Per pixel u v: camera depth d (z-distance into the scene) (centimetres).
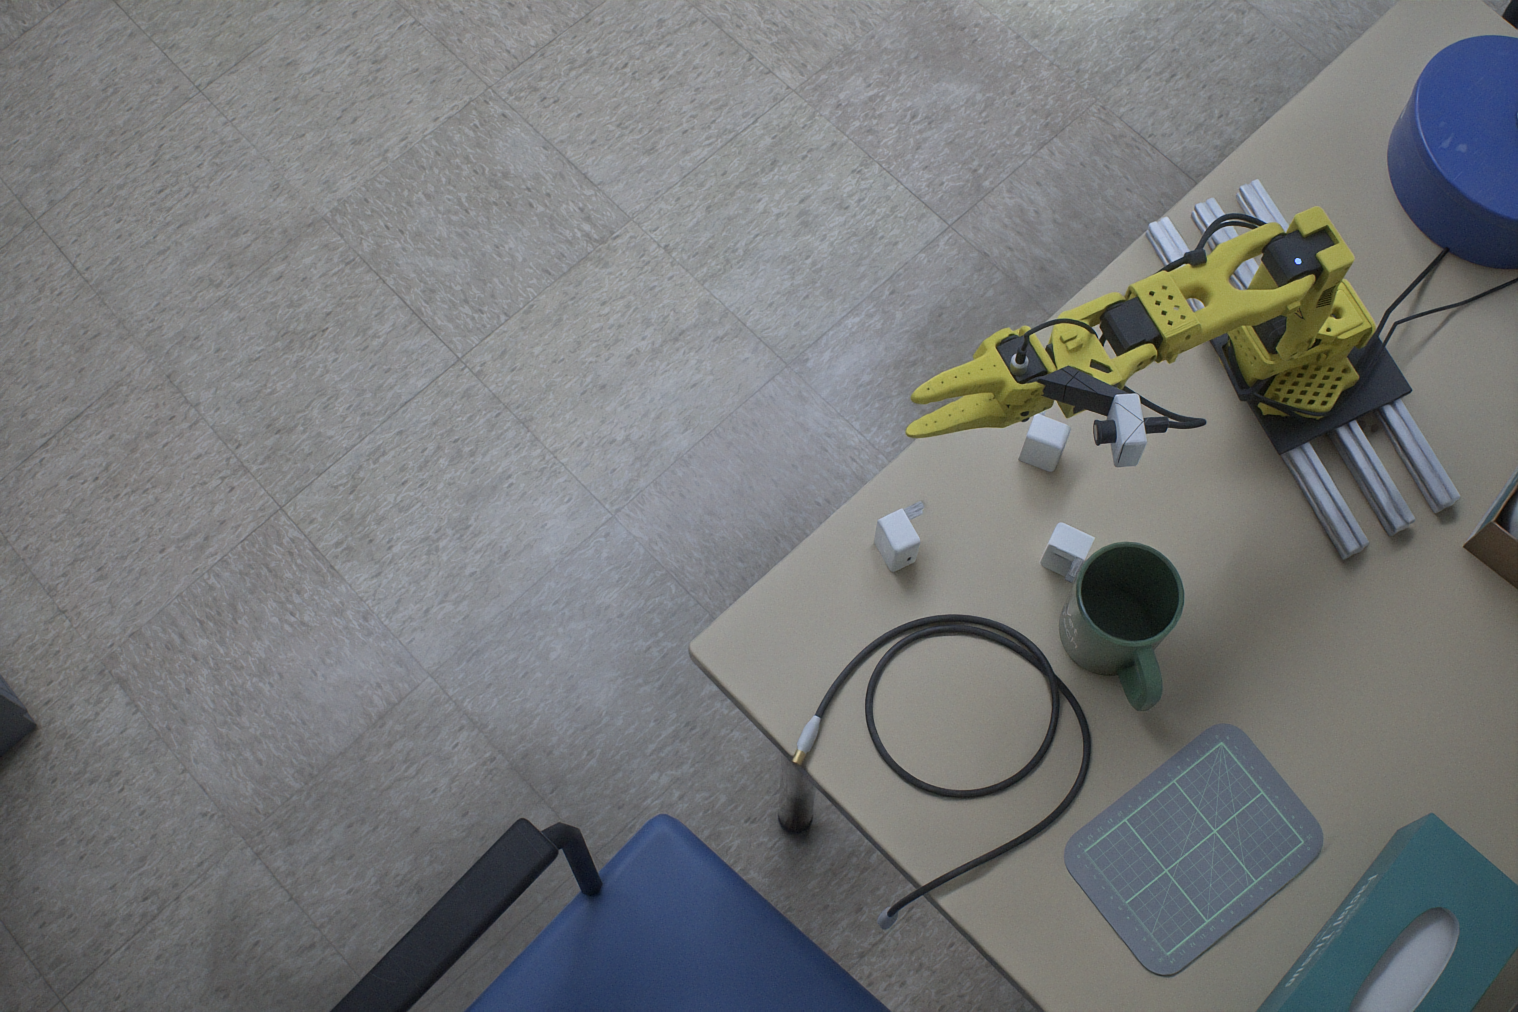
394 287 229.1
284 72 241.9
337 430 221.8
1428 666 133.4
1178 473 139.4
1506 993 124.1
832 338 225.9
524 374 224.4
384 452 220.7
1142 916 126.6
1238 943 126.0
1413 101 142.5
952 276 229.0
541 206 233.3
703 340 225.9
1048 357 110.8
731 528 216.7
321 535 216.7
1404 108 147.3
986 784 130.5
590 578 214.5
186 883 201.1
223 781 205.5
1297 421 138.1
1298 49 242.2
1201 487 139.0
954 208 232.7
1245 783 130.1
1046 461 137.8
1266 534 137.5
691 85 240.1
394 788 205.2
